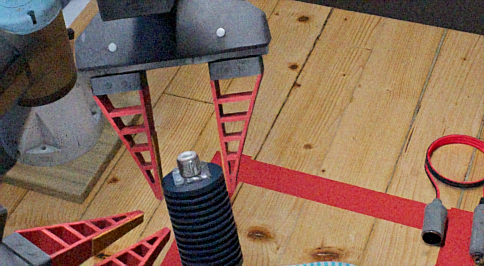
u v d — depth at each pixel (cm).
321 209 103.9
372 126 113.2
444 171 106.9
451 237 99.6
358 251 99.1
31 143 108.4
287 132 113.4
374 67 121.4
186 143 113.2
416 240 99.7
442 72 119.7
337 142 111.6
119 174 110.1
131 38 61.2
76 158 110.3
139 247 58.3
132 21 61.0
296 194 105.8
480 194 103.9
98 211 106.0
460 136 109.2
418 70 120.3
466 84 117.7
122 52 61.4
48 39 101.0
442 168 107.2
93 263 100.4
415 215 102.2
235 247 64.8
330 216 103.0
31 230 57.9
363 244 99.8
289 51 125.1
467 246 98.6
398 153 109.5
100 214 105.6
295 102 117.4
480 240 96.4
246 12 60.2
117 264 56.2
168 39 60.9
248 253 100.0
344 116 114.9
